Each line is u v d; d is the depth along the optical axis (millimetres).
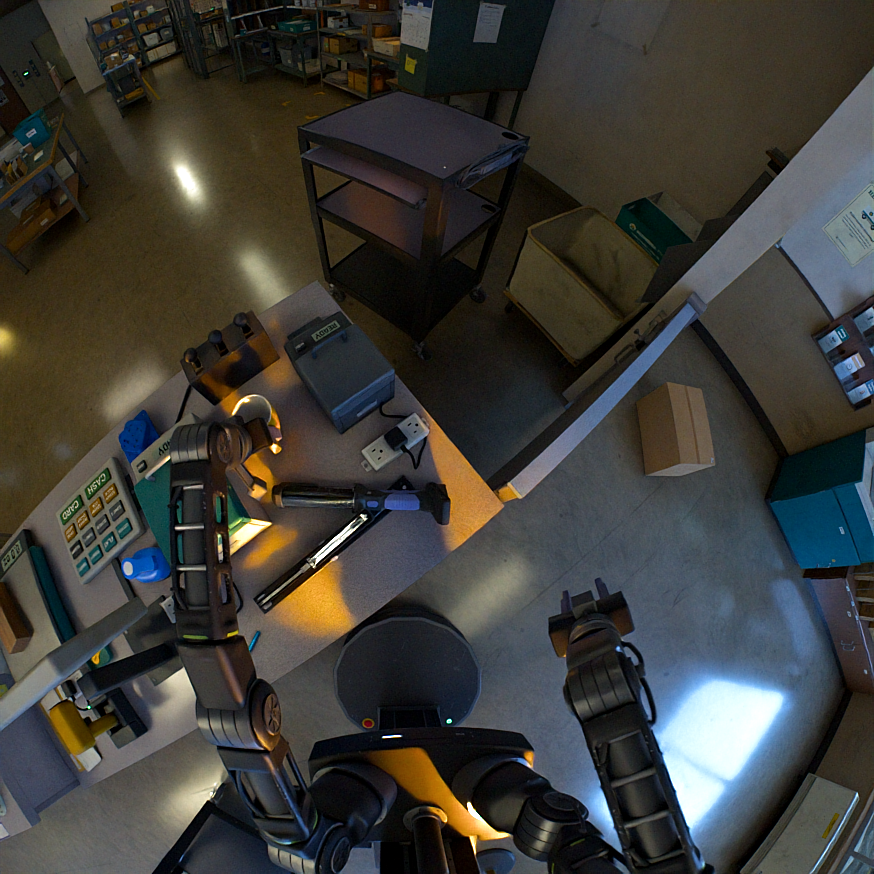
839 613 1372
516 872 953
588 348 1605
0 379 1423
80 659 229
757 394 1967
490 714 1321
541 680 1394
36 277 1729
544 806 331
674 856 108
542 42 1445
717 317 1968
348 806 350
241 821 841
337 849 263
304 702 1248
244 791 254
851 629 1266
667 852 116
